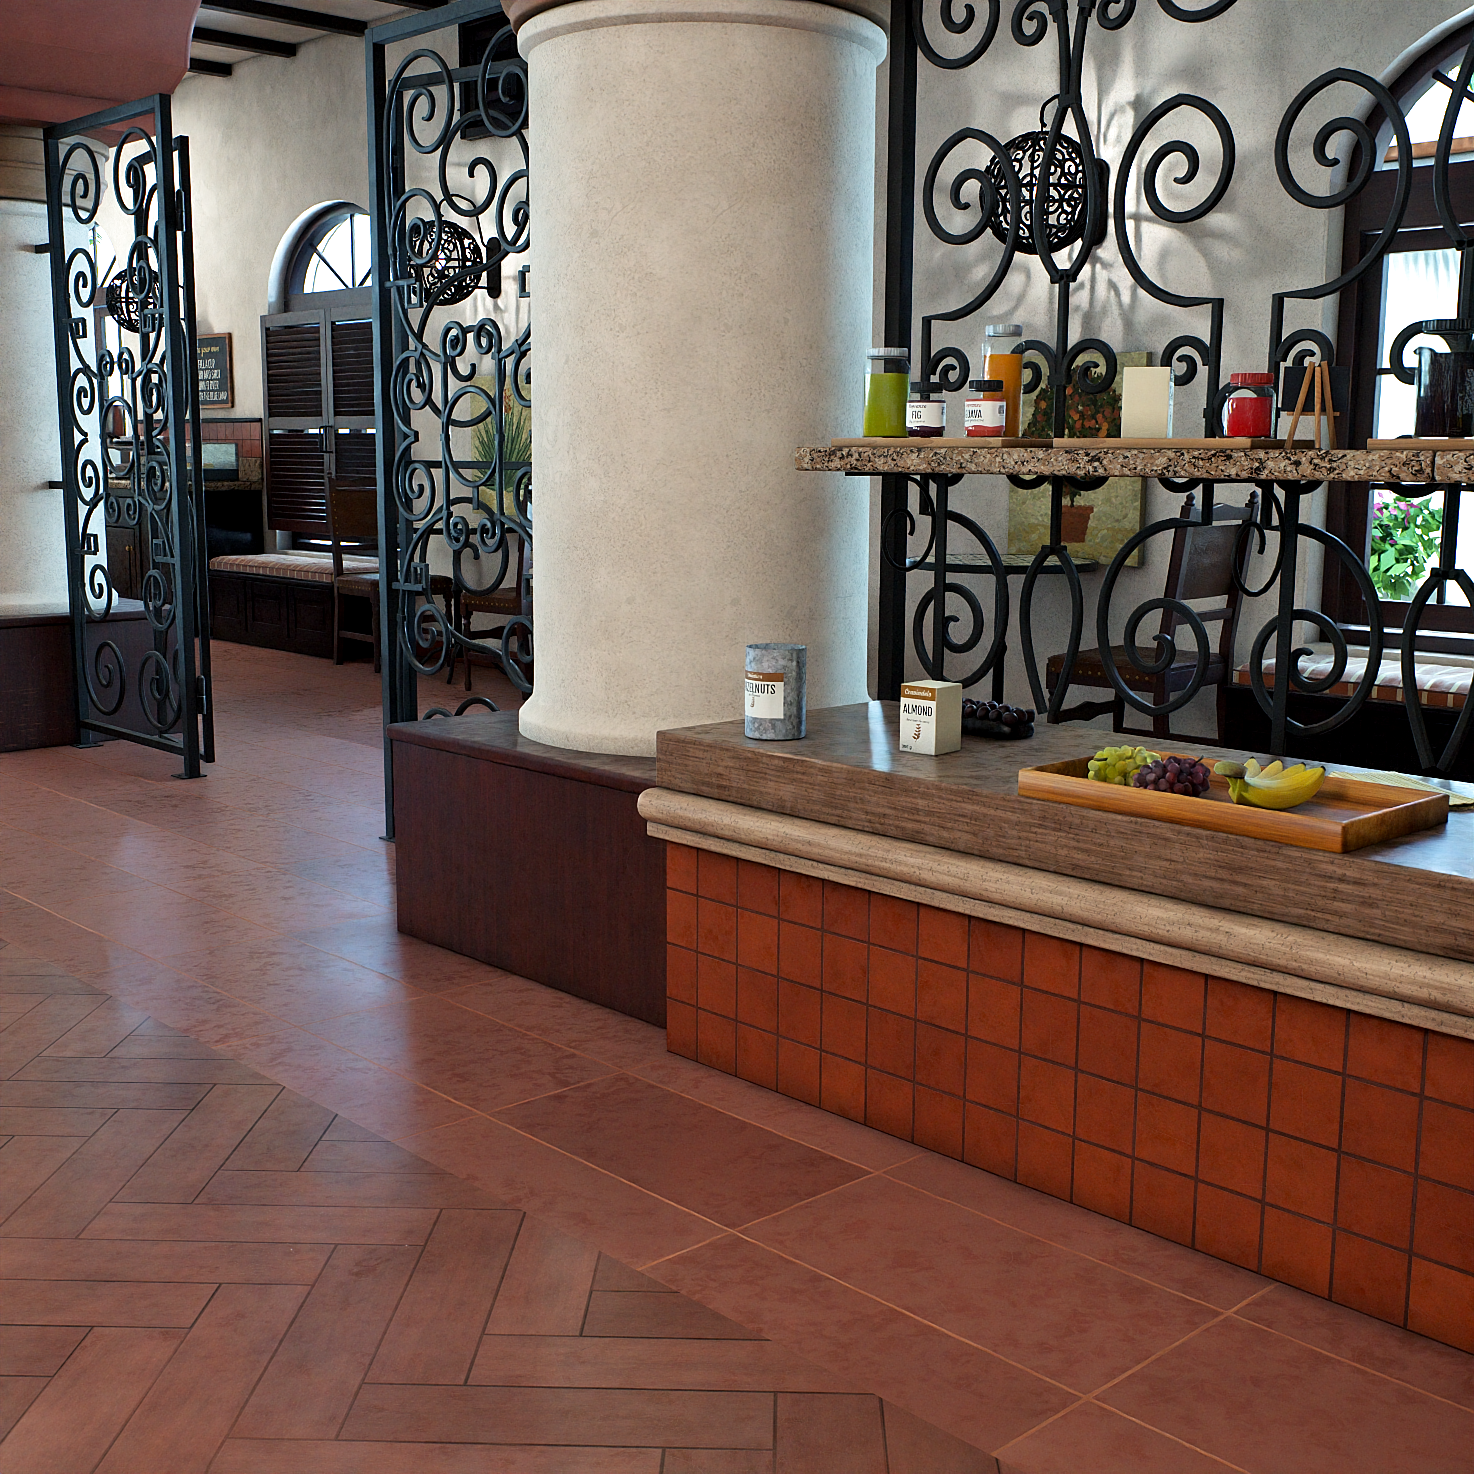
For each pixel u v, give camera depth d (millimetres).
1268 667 5395
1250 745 5439
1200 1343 2251
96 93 6272
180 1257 2471
